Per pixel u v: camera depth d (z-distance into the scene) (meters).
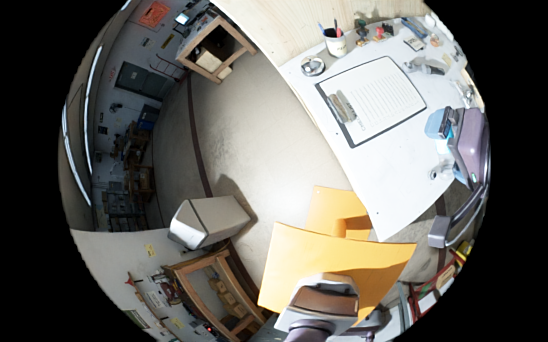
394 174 0.278
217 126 1.895
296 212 1.293
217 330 0.518
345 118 0.337
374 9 0.211
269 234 1.384
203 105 2.150
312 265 0.361
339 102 0.352
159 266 0.981
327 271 0.336
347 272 0.306
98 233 0.407
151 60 2.009
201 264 1.158
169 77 2.864
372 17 0.260
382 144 0.301
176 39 1.974
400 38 0.239
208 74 1.756
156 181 2.936
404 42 0.231
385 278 0.235
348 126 0.343
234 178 1.653
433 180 0.200
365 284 0.263
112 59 0.929
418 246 0.649
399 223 0.249
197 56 1.562
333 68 0.375
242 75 1.823
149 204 3.305
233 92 1.847
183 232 0.867
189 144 2.194
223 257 1.427
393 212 0.264
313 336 0.109
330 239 0.354
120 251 0.602
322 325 0.139
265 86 1.611
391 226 0.259
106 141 2.597
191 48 1.220
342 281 0.276
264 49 0.371
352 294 0.238
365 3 0.192
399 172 0.271
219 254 1.449
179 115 2.573
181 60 1.296
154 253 1.047
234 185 1.644
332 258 0.339
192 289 0.792
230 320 1.033
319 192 1.212
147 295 0.491
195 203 1.112
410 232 0.750
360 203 1.038
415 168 0.247
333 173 1.190
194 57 1.506
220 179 1.756
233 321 1.043
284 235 0.417
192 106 2.338
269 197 1.432
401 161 0.271
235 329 0.680
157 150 3.061
